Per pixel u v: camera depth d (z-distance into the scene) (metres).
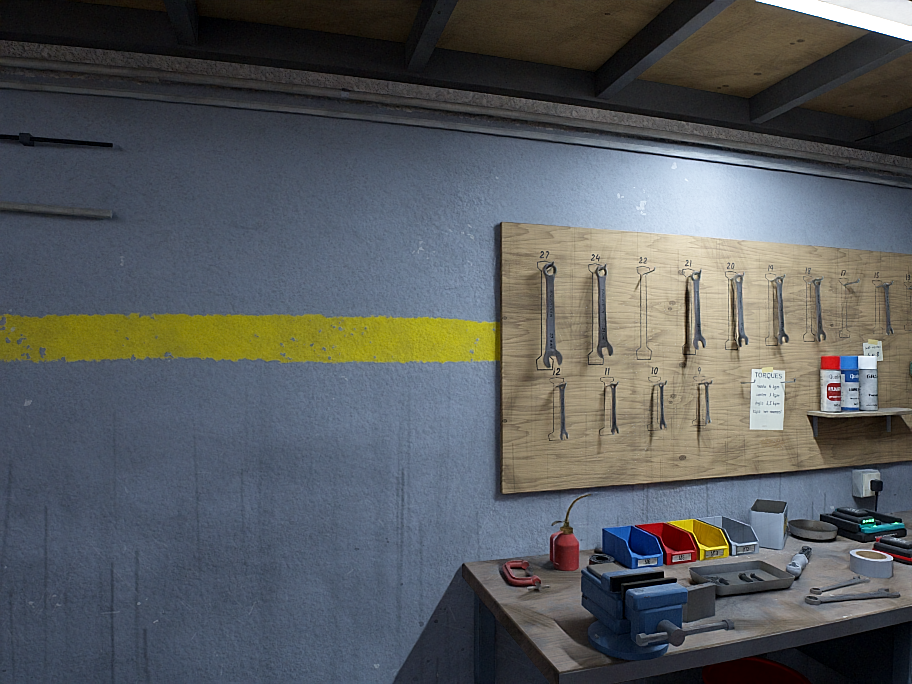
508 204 1.805
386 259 1.697
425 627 1.705
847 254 2.160
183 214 1.548
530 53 1.735
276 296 1.610
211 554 1.549
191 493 1.539
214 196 1.570
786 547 1.837
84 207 1.481
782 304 2.010
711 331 1.977
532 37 1.645
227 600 1.557
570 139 1.844
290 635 1.600
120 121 1.508
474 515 1.754
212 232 1.567
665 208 1.963
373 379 1.679
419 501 1.709
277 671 1.588
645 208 1.941
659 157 1.961
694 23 1.407
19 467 1.427
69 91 1.458
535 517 1.808
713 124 2.011
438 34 1.473
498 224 1.795
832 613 1.348
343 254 1.663
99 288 1.488
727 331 1.996
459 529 1.740
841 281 2.148
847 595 1.428
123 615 1.485
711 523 1.935
